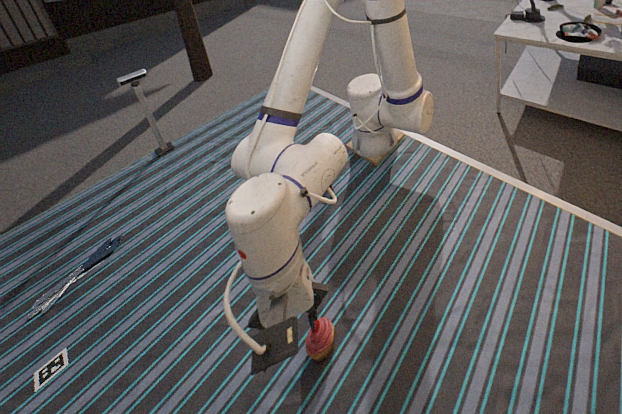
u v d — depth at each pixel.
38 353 0.717
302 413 0.591
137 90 1.243
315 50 0.788
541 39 2.200
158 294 0.810
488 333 0.674
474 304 0.725
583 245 0.823
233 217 0.481
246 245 0.487
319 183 0.606
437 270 0.800
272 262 0.509
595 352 0.630
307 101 1.602
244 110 1.579
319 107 1.541
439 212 0.951
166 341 0.715
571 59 2.934
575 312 0.693
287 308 0.572
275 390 0.623
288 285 0.540
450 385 0.606
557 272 0.770
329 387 0.620
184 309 0.772
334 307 0.746
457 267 0.802
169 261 0.889
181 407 0.613
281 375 0.643
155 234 0.973
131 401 0.628
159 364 0.678
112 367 0.681
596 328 0.665
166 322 0.750
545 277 0.762
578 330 0.664
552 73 2.736
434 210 0.959
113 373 0.671
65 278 0.859
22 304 0.819
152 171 1.234
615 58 1.939
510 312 0.704
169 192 1.126
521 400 0.580
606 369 0.606
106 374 0.671
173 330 0.733
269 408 0.601
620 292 0.720
